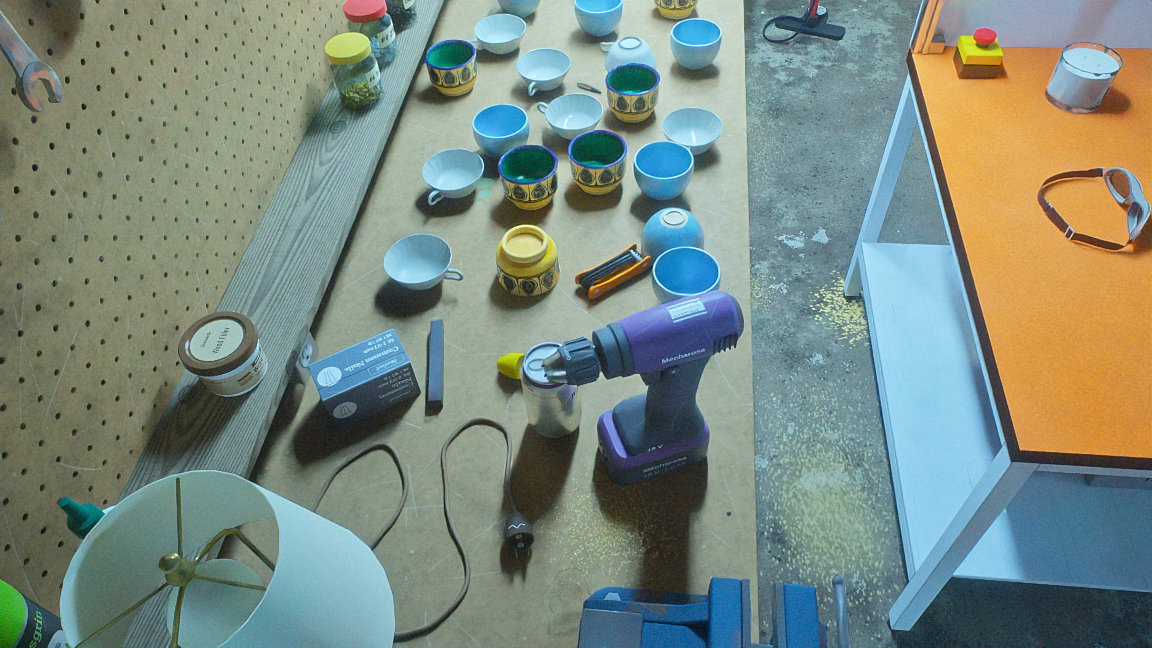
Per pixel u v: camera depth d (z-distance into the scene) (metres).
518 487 0.949
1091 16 1.613
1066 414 1.129
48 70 0.596
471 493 0.947
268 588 0.459
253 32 0.928
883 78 2.891
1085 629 1.676
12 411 0.616
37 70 0.586
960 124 1.533
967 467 1.669
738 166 1.284
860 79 2.895
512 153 1.238
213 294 0.878
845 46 3.027
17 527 0.627
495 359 1.069
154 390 0.785
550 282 1.132
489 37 1.529
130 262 0.740
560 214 1.236
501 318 1.112
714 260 1.070
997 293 1.271
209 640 0.495
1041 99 1.567
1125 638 1.661
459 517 0.929
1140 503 1.600
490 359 1.069
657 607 0.764
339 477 0.970
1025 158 1.464
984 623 1.694
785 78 2.922
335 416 0.990
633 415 0.910
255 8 0.930
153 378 0.783
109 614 0.546
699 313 0.783
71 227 0.665
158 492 0.520
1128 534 1.562
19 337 0.618
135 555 0.554
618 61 1.438
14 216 0.607
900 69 2.920
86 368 0.692
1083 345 1.201
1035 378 1.169
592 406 1.015
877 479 1.913
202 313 0.859
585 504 0.931
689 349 0.786
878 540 1.819
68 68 0.652
